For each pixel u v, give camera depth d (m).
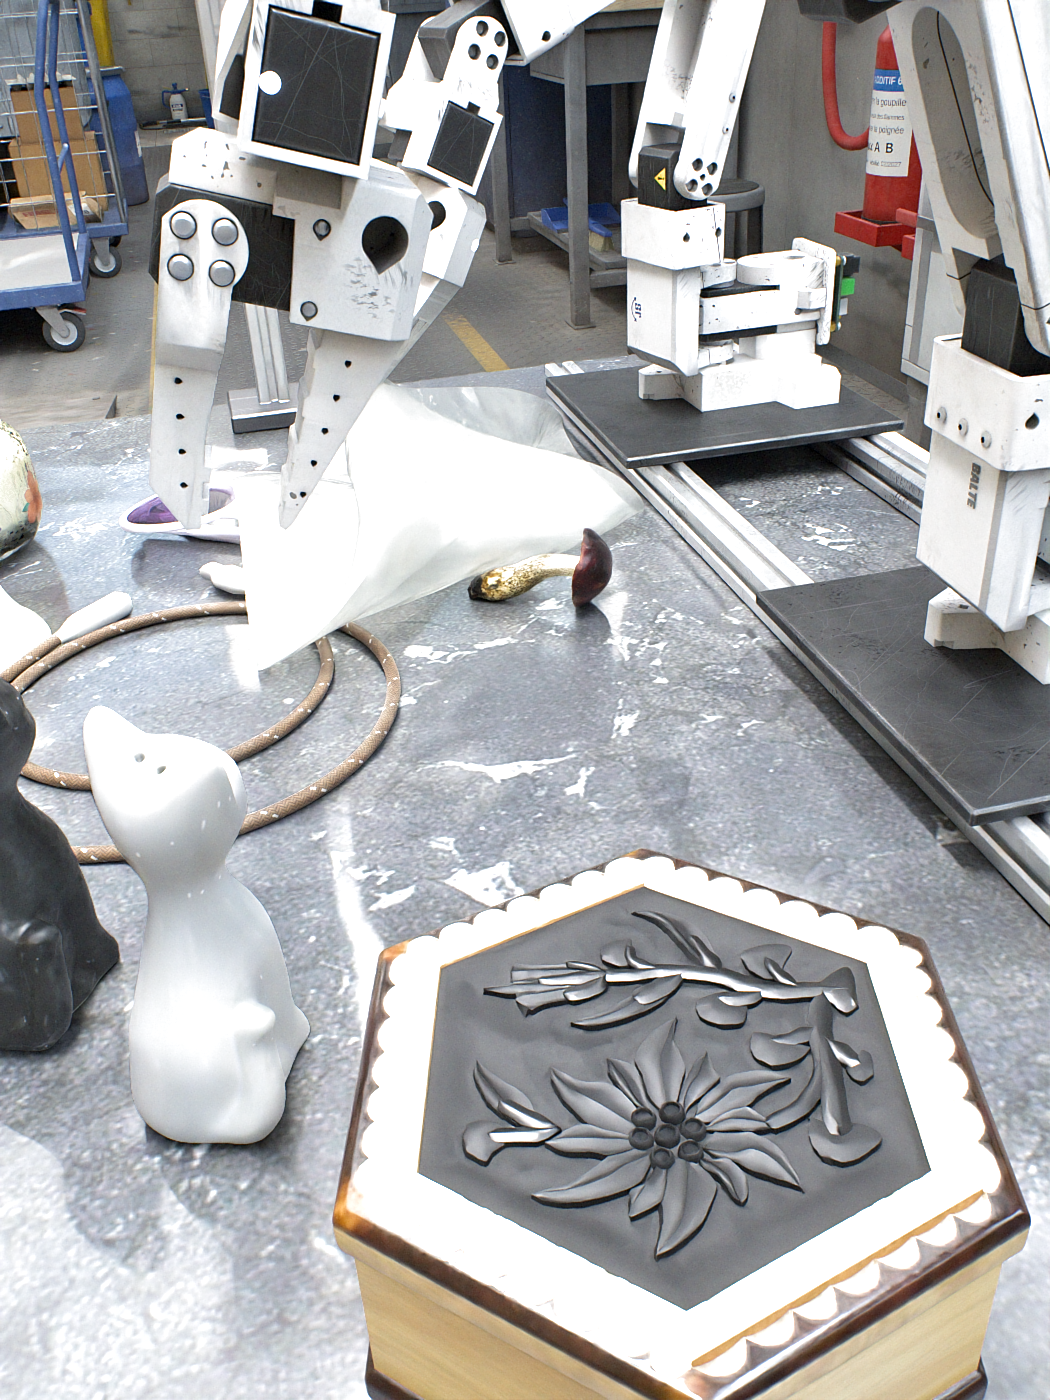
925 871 0.385
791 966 0.271
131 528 0.618
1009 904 0.370
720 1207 0.220
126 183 6.240
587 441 0.744
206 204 0.297
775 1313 0.201
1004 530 0.390
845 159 3.065
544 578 0.552
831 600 0.489
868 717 0.421
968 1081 0.239
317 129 0.284
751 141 3.566
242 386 3.407
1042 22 0.313
